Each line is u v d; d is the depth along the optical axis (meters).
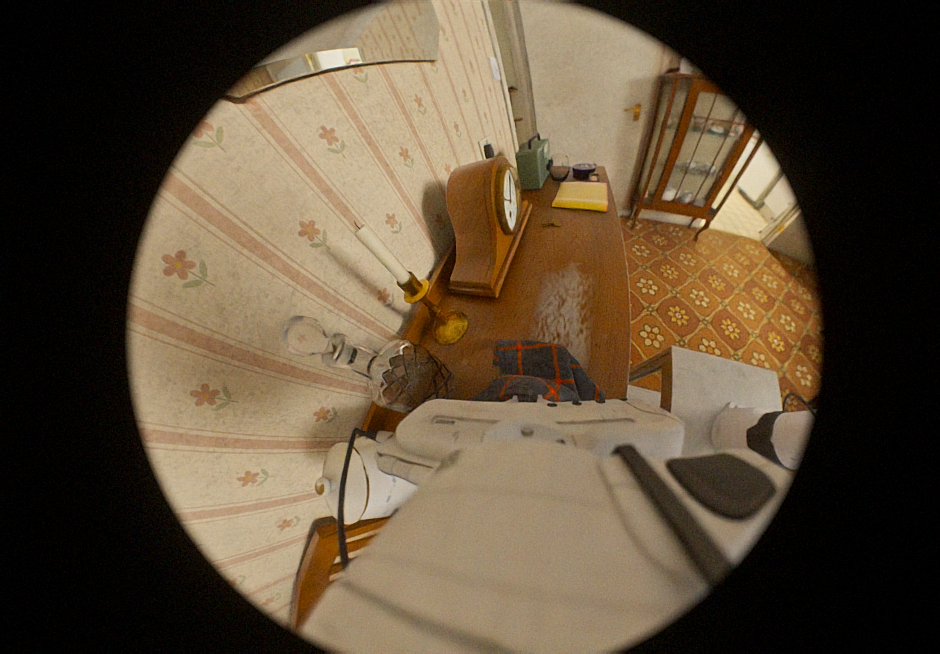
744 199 0.878
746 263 0.716
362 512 0.132
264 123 0.078
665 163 0.691
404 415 0.323
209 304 0.096
